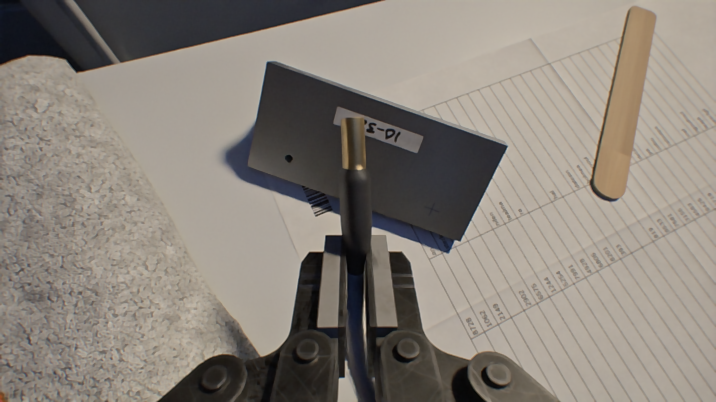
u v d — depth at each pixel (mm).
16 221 135
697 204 206
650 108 226
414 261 179
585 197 201
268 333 162
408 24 231
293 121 168
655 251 194
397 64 220
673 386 171
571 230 193
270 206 182
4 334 123
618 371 171
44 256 131
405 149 165
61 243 132
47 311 124
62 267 129
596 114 221
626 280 187
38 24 773
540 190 200
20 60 159
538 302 179
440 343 168
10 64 157
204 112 196
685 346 178
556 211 196
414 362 80
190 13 411
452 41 230
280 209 182
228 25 445
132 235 141
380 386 85
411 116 159
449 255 182
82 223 136
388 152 167
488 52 229
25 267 130
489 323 173
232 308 164
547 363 169
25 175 139
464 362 85
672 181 210
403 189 172
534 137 211
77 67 840
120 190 148
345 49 220
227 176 185
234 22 445
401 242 182
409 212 176
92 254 131
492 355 82
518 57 230
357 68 216
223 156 189
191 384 75
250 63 210
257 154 177
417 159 166
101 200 142
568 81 228
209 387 73
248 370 83
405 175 169
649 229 198
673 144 219
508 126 212
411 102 211
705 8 261
